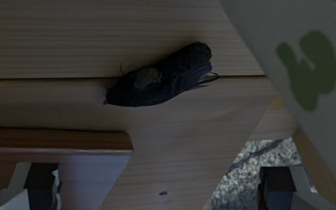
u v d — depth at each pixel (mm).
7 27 236
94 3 238
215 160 373
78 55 260
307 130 105
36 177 194
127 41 261
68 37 249
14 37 241
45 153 288
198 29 267
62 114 292
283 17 99
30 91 271
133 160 346
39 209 194
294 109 107
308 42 94
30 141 286
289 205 194
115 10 244
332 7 90
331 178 454
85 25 246
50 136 293
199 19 262
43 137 291
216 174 389
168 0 247
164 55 276
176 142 342
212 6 257
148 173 364
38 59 256
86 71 270
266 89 322
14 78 267
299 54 97
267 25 105
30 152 285
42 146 287
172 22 259
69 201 333
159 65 271
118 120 309
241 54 291
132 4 244
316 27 93
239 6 114
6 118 283
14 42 244
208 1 254
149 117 314
